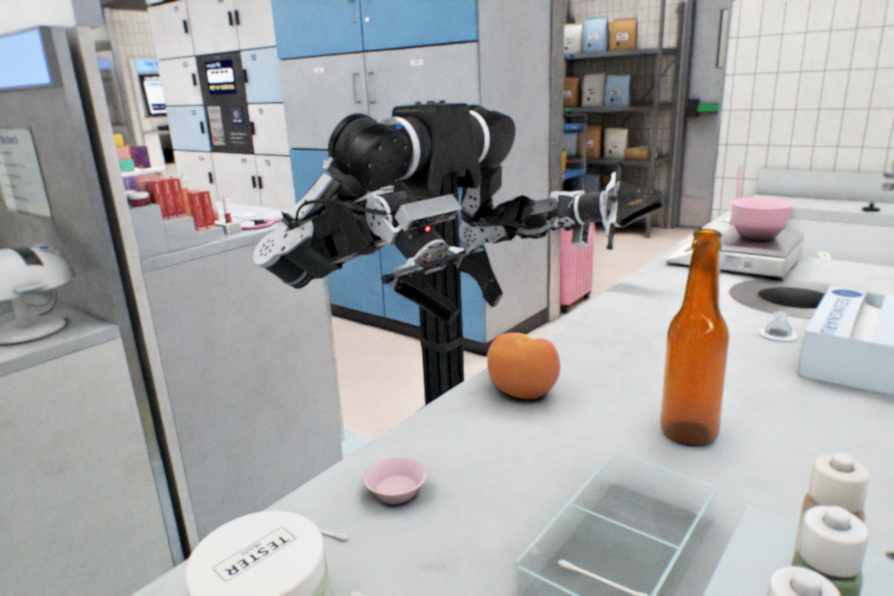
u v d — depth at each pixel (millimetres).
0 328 1436
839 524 340
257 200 3942
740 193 1977
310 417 2010
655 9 4951
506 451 652
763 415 697
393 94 2851
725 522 534
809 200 1815
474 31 2497
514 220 1221
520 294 3133
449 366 1224
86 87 1342
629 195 1124
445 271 1160
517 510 561
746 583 413
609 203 1141
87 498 1482
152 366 1553
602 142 5386
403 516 560
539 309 3321
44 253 1415
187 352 1623
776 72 1823
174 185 1563
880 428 662
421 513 563
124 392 1510
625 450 644
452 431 694
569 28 5137
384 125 964
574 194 1195
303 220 963
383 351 3133
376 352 3125
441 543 525
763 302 1033
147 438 1578
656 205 1105
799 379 774
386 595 474
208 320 1656
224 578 402
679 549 458
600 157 5278
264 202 3901
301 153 3369
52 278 1396
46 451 1391
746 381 775
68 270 1447
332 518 562
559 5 2932
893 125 1688
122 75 6159
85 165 1355
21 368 1323
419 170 1046
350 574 496
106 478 1511
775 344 876
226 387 1736
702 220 5241
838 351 748
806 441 645
